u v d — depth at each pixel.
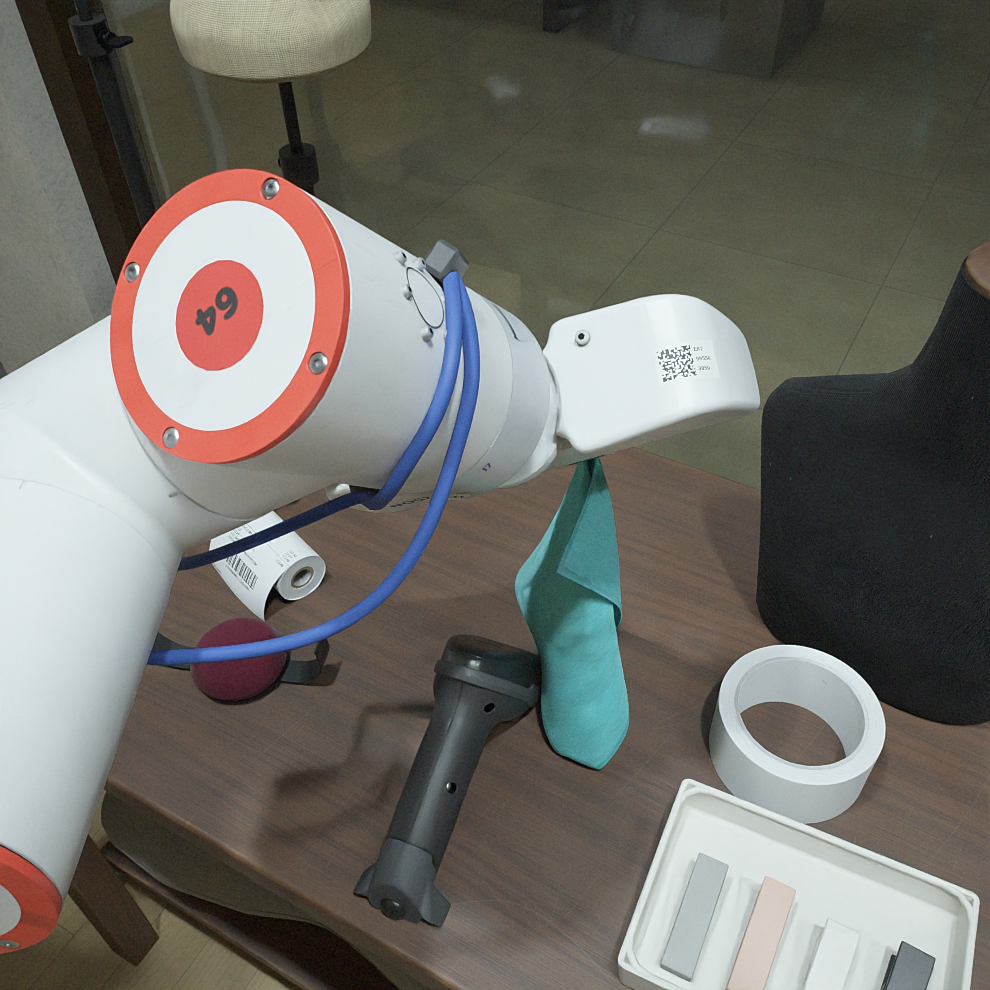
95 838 1.421
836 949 0.522
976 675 0.592
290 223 0.249
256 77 0.595
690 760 0.632
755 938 0.531
